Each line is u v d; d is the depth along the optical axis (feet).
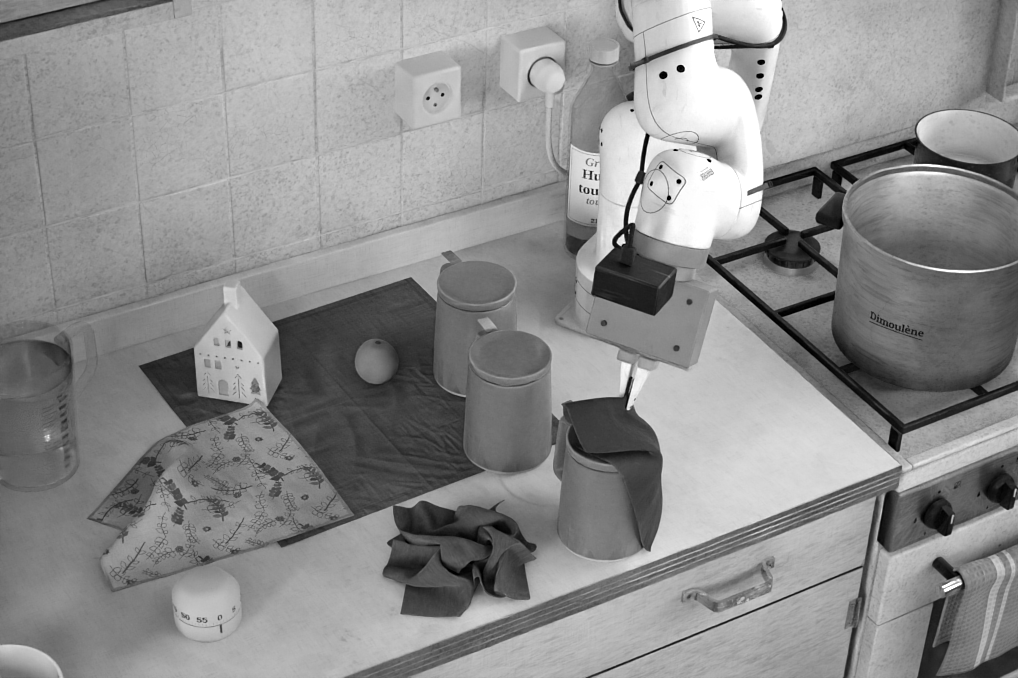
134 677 6.171
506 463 6.974
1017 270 7.165
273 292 7.792
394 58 7.558
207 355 7.212
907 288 7.162
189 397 7.326
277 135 7.476
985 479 7.493
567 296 7.916
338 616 6.420
